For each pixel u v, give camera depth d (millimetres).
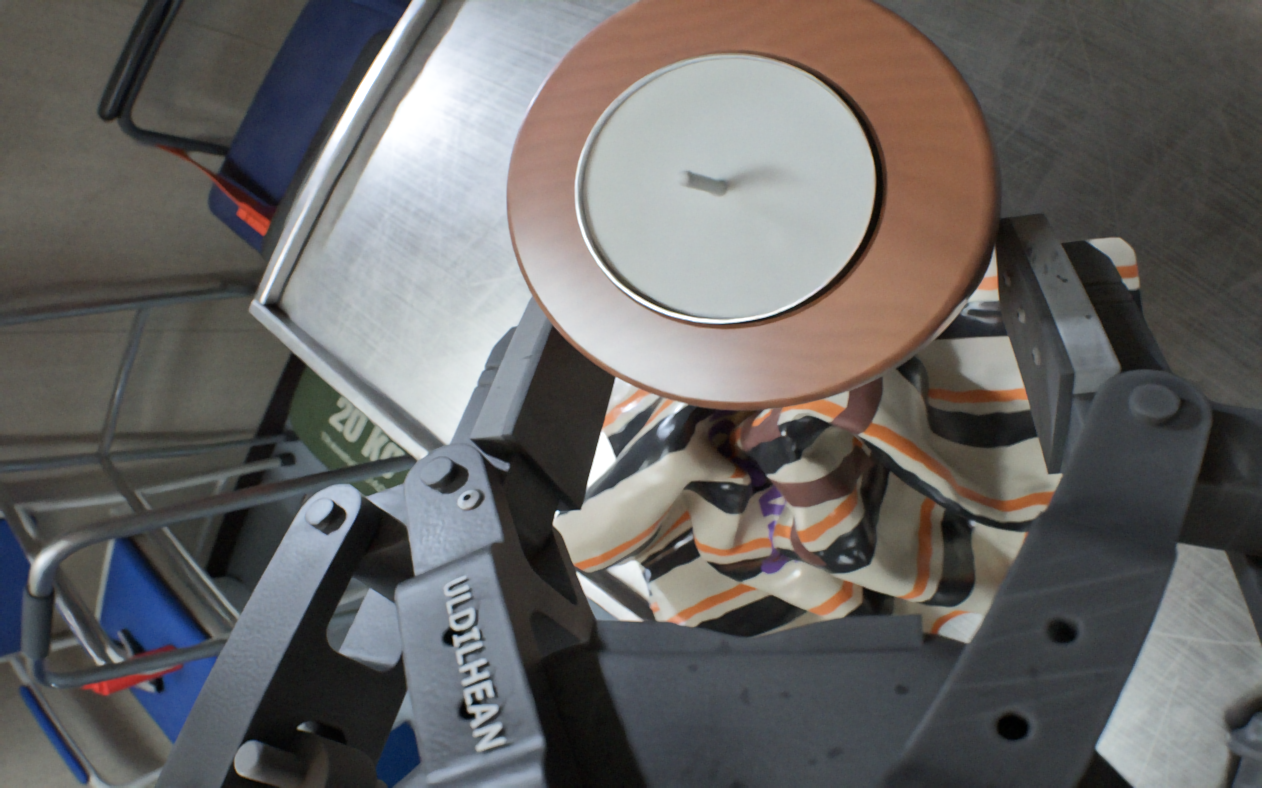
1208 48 201
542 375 103
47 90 711
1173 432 57
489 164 345
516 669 60
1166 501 53
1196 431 56
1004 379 245
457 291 360
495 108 340
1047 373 75
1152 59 212
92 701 1298
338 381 389
